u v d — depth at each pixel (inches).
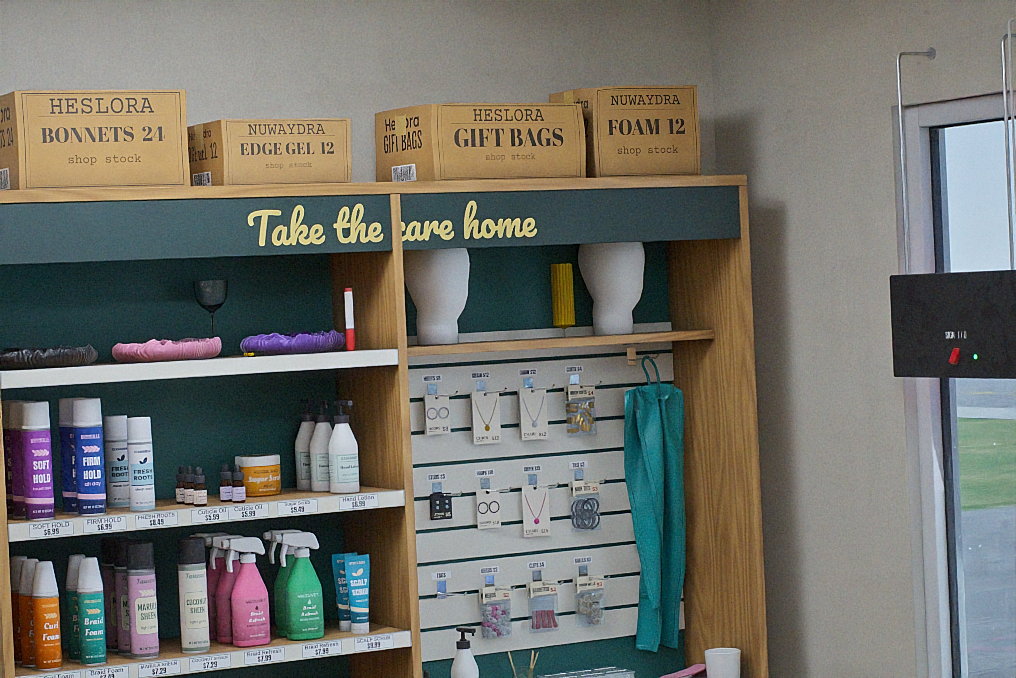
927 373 205.64
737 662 224.51
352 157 220.43
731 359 226.25
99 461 196.48
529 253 227.88
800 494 229.49
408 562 207.60
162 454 210.66
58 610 195.13
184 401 211.63
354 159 220.52
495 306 226.16
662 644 233.70
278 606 207.72
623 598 232.15
